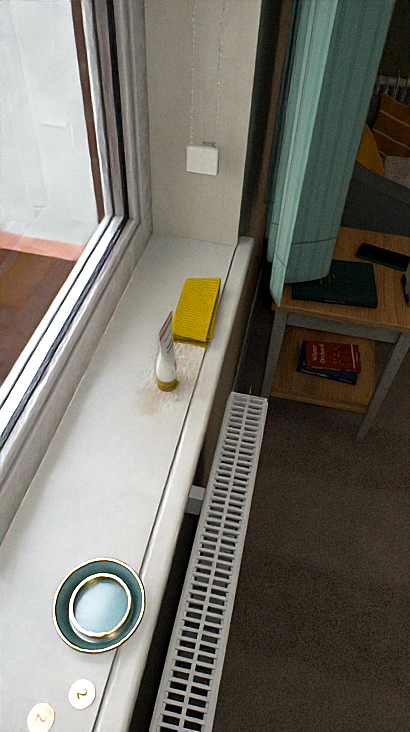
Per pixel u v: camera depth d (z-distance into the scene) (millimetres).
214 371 798
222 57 773
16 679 525
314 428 1864
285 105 901
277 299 956
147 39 777
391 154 2172
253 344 2120
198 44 767
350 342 1912
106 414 738
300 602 1476
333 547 1584
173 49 779
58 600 558
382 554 1576
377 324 1419
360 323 1429
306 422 1880
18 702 512
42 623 559
